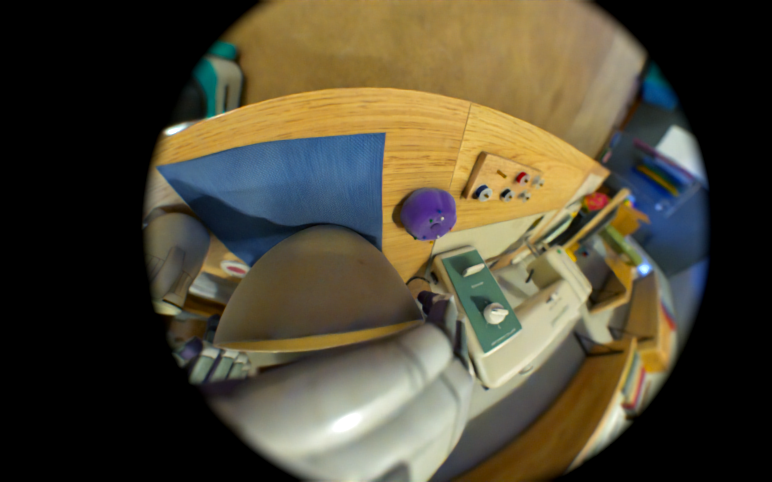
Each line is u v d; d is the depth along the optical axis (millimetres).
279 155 76
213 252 91
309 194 110
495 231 314
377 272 98
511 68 533
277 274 57
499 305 201
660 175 692
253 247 118
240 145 56
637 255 354
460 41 402
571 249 749
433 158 132
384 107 85
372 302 73
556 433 145
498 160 144
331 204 128
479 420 256
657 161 709
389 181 136
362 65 400
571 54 437
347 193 127
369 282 84
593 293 617
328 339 147
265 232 114
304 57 286
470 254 285
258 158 69
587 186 354
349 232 132
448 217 146
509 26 342
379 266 106
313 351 343
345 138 91
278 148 72
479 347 171
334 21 226
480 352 167
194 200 52
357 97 73
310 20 190
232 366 57
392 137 105
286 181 93
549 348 422
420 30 340
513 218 299
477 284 240
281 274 58
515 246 491
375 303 74
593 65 478
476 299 221
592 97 723
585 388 229
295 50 250
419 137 112
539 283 356
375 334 171
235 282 140
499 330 186
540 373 354
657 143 705
